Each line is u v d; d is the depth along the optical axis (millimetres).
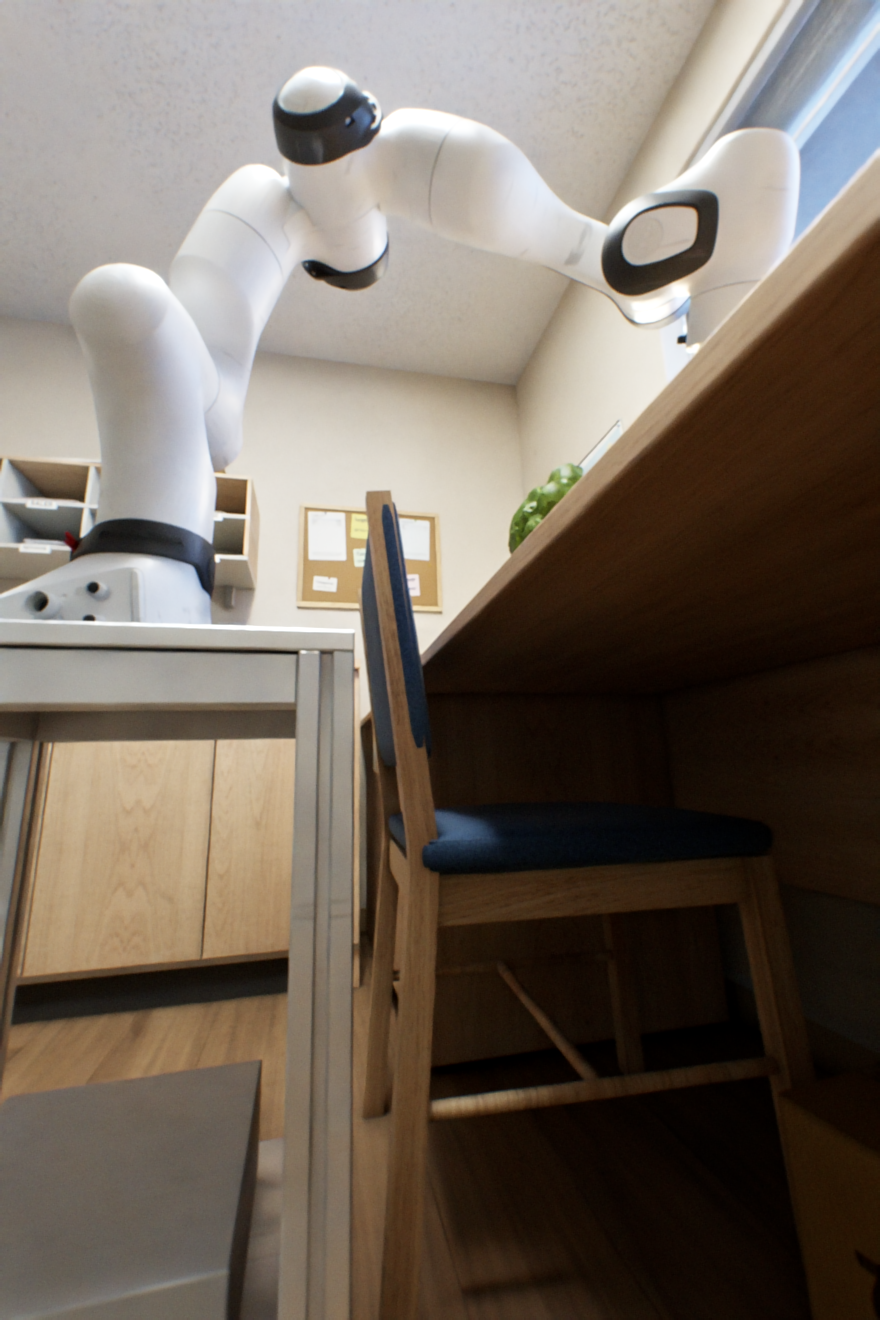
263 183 613
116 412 513
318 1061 321
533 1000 798
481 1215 670
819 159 1519
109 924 1287
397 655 654
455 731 1143
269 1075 997
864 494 333
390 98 1463
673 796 1215
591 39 1357
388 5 1285
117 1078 1003
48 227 1777
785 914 1052
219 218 588
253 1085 530
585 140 1576
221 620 2014
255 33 1327
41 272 1933
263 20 1304
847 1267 473
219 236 583
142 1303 320
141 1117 485
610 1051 1044
